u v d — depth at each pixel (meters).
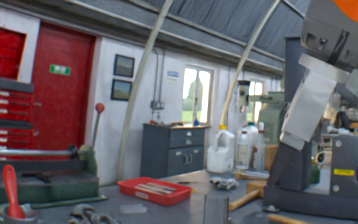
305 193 1.087
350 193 1.008
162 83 5.081
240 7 5.727
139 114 4.595
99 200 1.022
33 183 0.834
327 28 0.390
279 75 9.160
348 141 1.060
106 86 4.128
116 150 4.150
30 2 3.250
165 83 5.142
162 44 5.153
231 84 6.232
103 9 3.620
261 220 1.004
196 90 5.923
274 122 5.213
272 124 5.217
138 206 1.009
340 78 0.402
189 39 4.987
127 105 4.151
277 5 6.596
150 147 4.275
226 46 5.859
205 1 4.989
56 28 3.694
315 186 1.507
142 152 4.329
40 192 0.849
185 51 5.649
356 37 0.381
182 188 1.256
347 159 1.046
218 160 1.750
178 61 5.465
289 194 1.115
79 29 3.807
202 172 1.733
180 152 4.309
